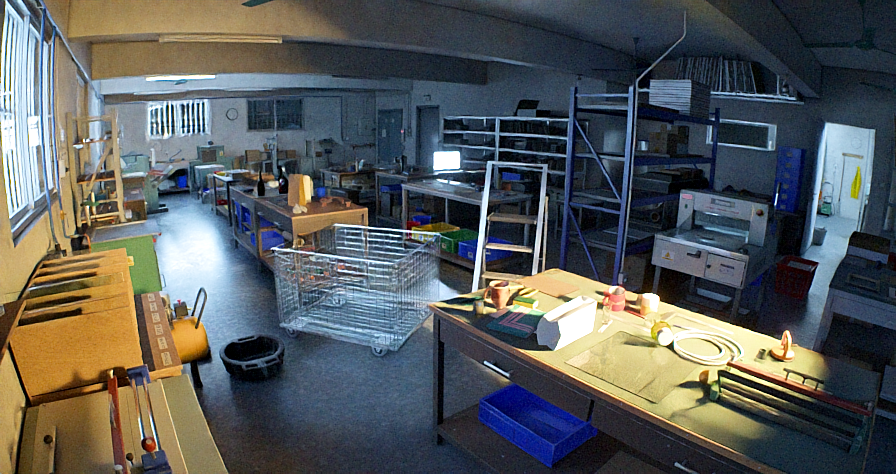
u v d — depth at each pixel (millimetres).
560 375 1553
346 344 3411
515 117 8879
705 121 4177
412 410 2622
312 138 13384
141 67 6003
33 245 1680
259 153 12467
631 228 4356
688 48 6636
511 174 9319
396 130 13663
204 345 2654
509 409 2399
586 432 2104
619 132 8579
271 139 12016
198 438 1135
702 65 6941
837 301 2229
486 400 2276
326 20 4406
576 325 1725
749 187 7291
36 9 1712
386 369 3077
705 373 1399
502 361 1815
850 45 2865
